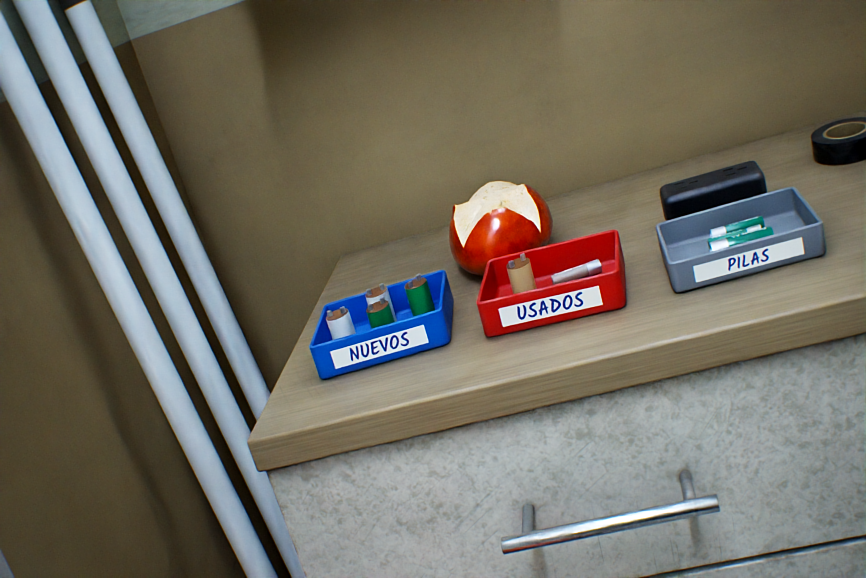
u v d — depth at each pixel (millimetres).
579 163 1016
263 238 1086
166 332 970
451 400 717
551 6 960
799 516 734
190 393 993
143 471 878
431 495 762
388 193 1051
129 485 852
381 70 1002
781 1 936
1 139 772
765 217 796
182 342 912
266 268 1099
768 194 789
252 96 1027
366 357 793
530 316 760
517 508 758
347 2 980
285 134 1038
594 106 992
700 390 704
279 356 1140
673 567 763
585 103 992
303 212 1069
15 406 725
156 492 892
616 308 747
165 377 846
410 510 770
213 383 927
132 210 870
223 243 1093
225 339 989
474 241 857
